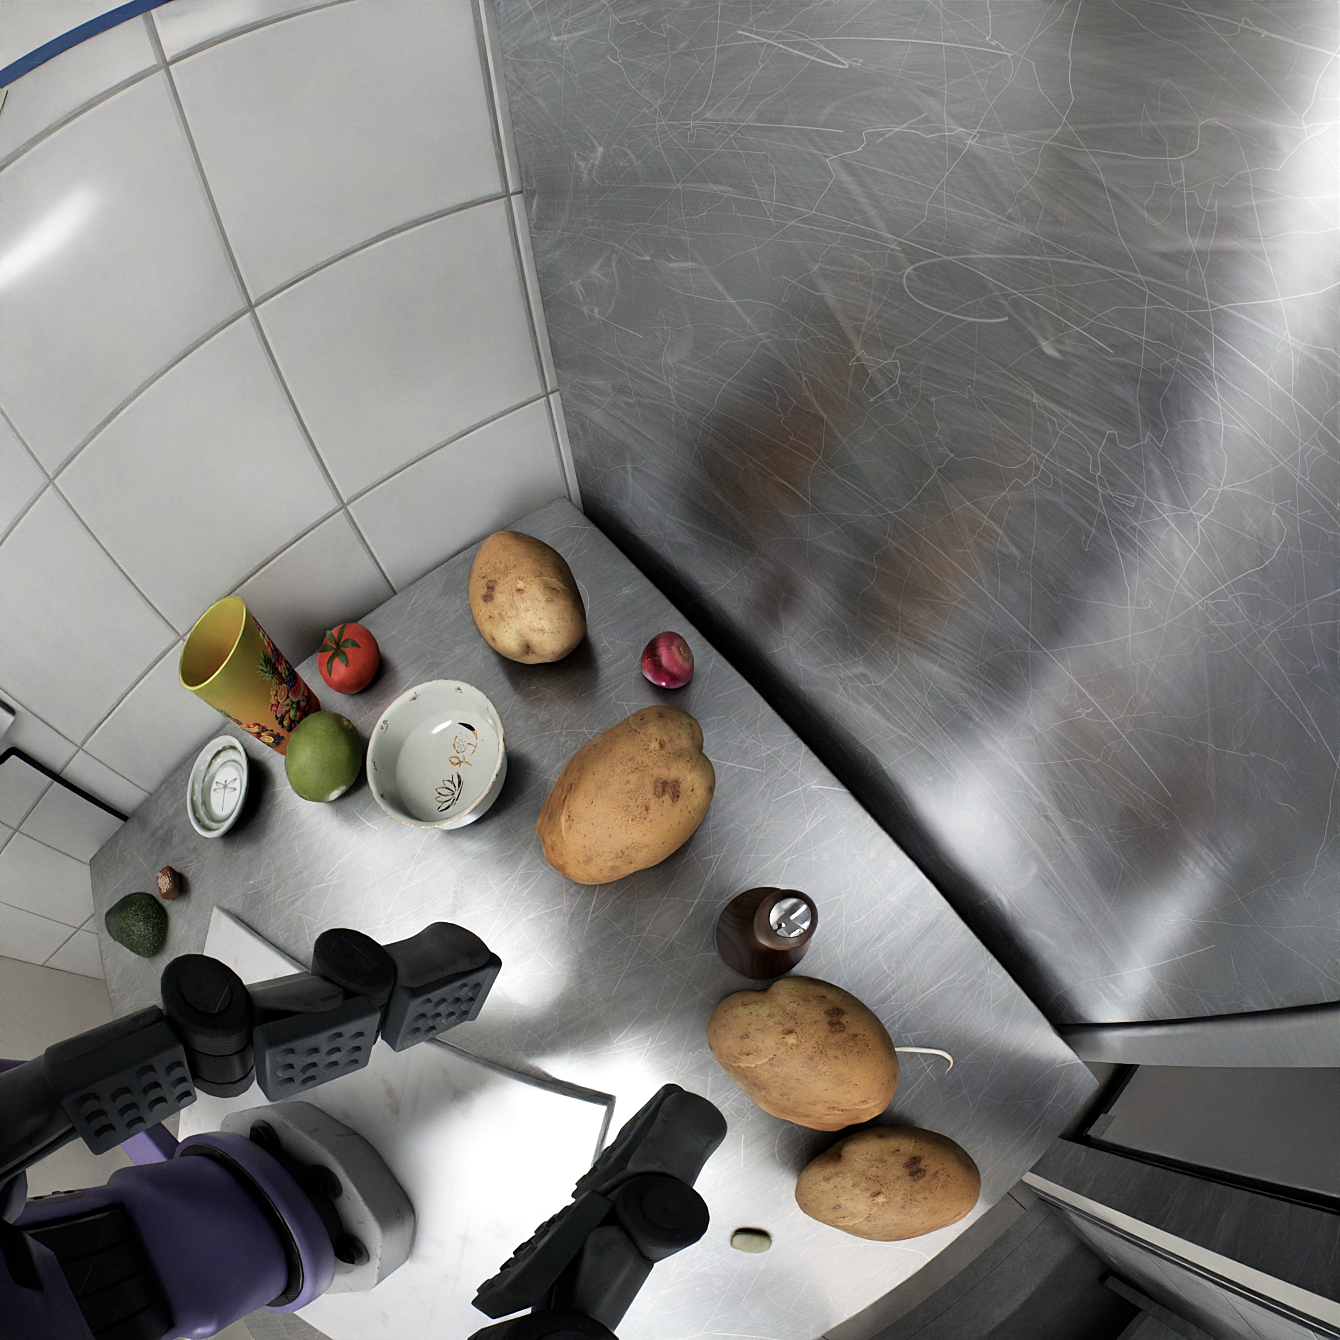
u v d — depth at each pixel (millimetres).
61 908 292
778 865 316
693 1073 248
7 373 83
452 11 109
